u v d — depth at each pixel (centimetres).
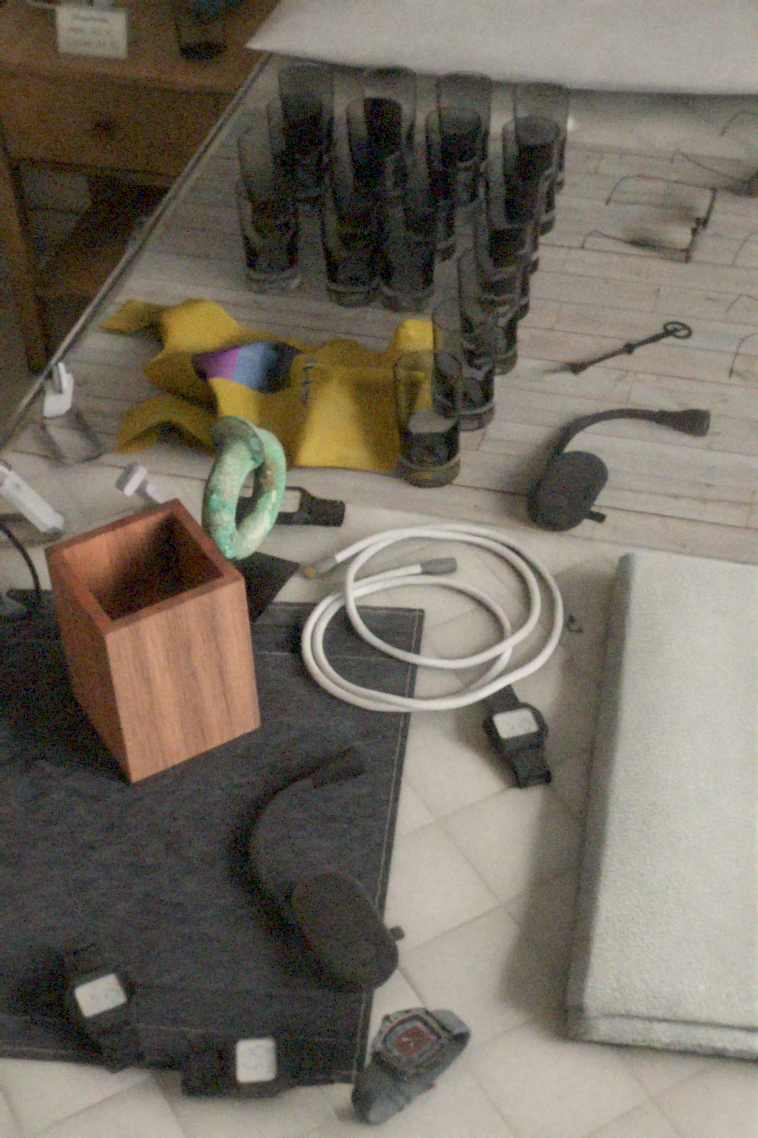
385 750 143.1
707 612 148.7
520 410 175.5
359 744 140.2
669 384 177.8
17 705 148.1
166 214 206.1
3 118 256.2
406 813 138.8
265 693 148.2
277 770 141.9
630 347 181.0
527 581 157.0
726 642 146.6
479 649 151.8
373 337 185.5
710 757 137.2
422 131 217.1
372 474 169.0
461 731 144.9
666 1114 119.0
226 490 146.4
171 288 193.6
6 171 262.1
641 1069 121.5
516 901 132.2
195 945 129.8
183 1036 124.2
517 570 158.9
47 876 134.9
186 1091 120.2
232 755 143.3
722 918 126.1
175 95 246.0
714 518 162.7
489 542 160.6
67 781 141.8
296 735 144.6
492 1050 123.0
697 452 169.8
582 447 170.9
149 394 179.5
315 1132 118.9
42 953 129.7
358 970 124.6
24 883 134.5
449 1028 118.8
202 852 136.1
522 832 137.0
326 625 153.9
